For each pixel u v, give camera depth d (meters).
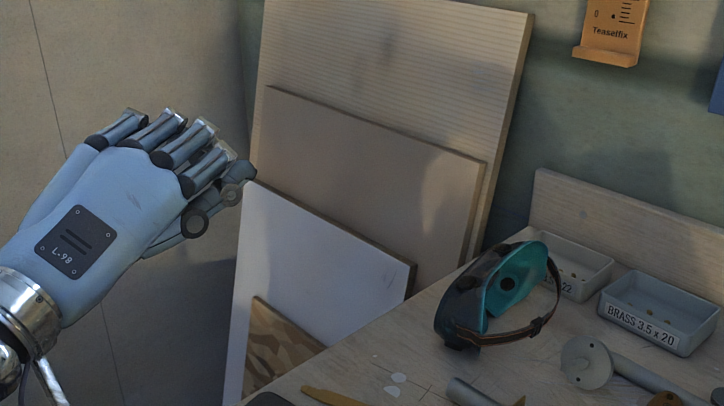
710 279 0.747
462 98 0.900
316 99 1.122
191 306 1.498
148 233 0.425
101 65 1.161
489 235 1.006
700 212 0.750
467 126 0.900
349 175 1.060
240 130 1.425
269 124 1.199
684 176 0.750
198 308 1.515
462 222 0.905
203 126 0.486
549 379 0.642
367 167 1.027
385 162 0.998
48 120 1.129
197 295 1.499
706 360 0.666
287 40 1.159
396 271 0.985
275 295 1.223
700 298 0.710
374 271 1.020
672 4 0.699
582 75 0.804
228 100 1.377
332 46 1.076
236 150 1.436
